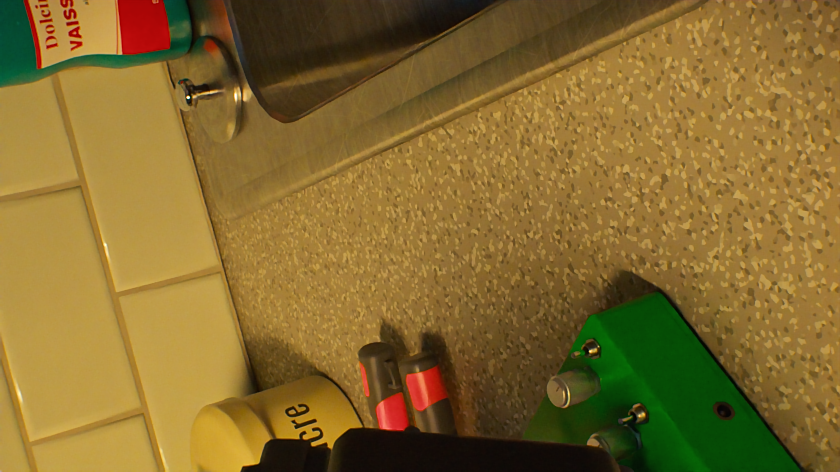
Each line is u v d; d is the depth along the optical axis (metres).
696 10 0.487
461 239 0.653
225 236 0.897
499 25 0.585
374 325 0.748
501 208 0.619
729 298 0.506
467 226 0.646
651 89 0.516
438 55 0.630
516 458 0.144
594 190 0.559
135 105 0.897
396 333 0.729
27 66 0.802
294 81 0.818
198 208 0.906
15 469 0.820
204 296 0.898
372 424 0.720
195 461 0.804
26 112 0.859
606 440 0.502
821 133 0.451
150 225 0.887
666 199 0.523
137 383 0.868
